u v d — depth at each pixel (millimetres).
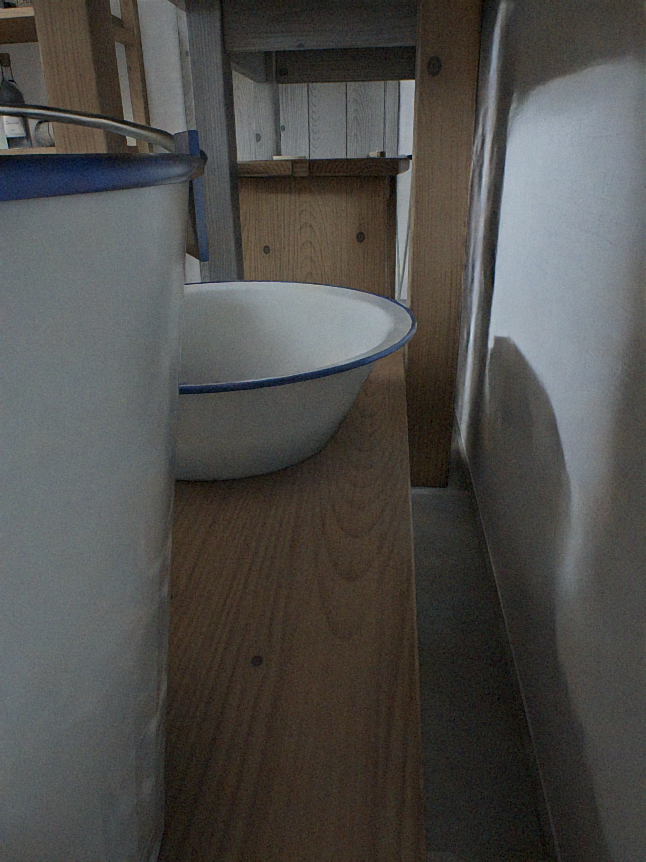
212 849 243
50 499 111
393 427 626
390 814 256
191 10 816
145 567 160
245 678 327
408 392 828
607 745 336
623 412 333
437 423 843
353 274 1043
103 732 156
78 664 135
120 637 152
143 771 194
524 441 572
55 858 151
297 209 1013
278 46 834
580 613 393
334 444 591
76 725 142
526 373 572
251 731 296
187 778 273
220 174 904
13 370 94
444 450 859
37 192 85
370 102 1818
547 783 450
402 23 806
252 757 282
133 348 126
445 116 682
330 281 1055
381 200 984
